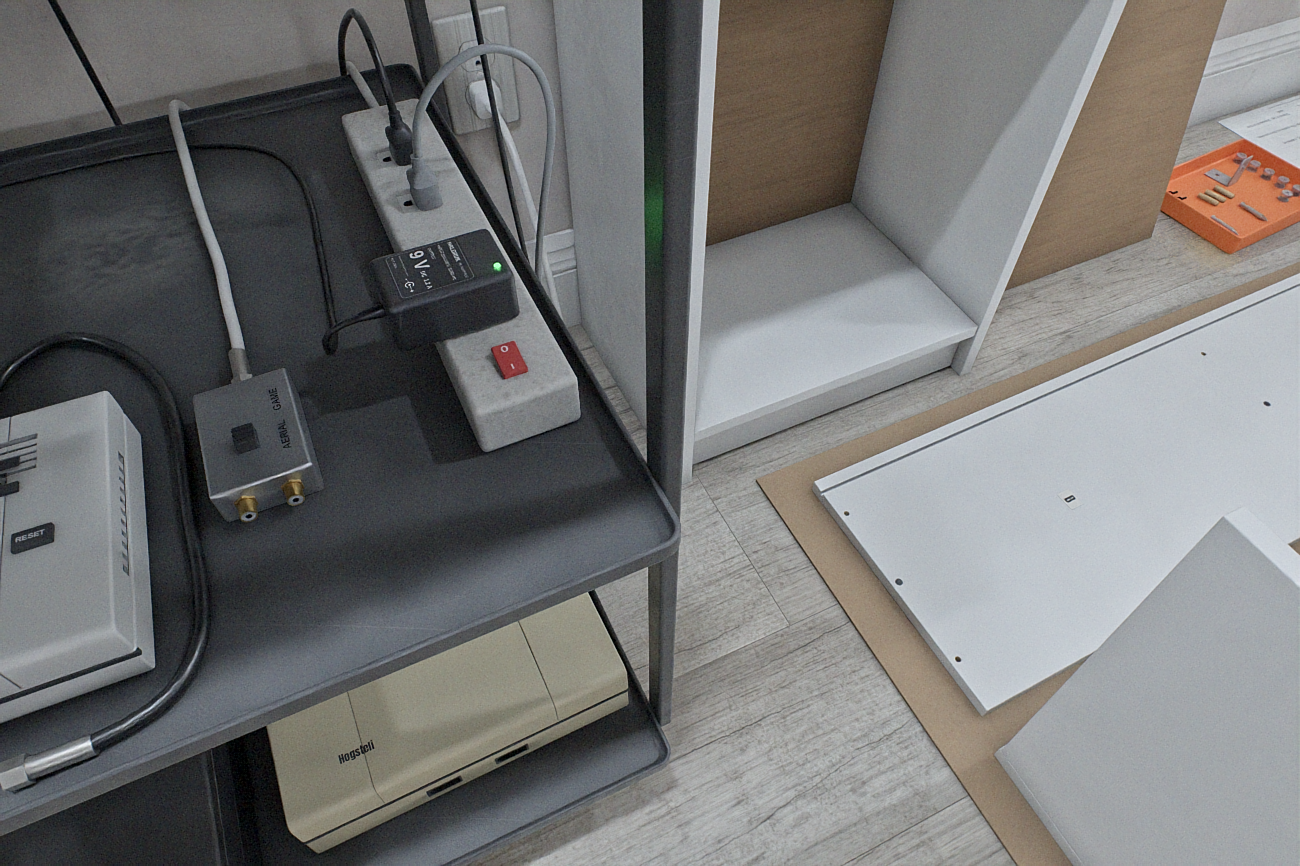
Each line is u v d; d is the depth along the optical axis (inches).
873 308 39.08
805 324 38.43
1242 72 52.75
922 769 29.21
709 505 36.15
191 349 19.20
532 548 15.87
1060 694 24.70
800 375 36.45
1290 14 51.59
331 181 23.26
